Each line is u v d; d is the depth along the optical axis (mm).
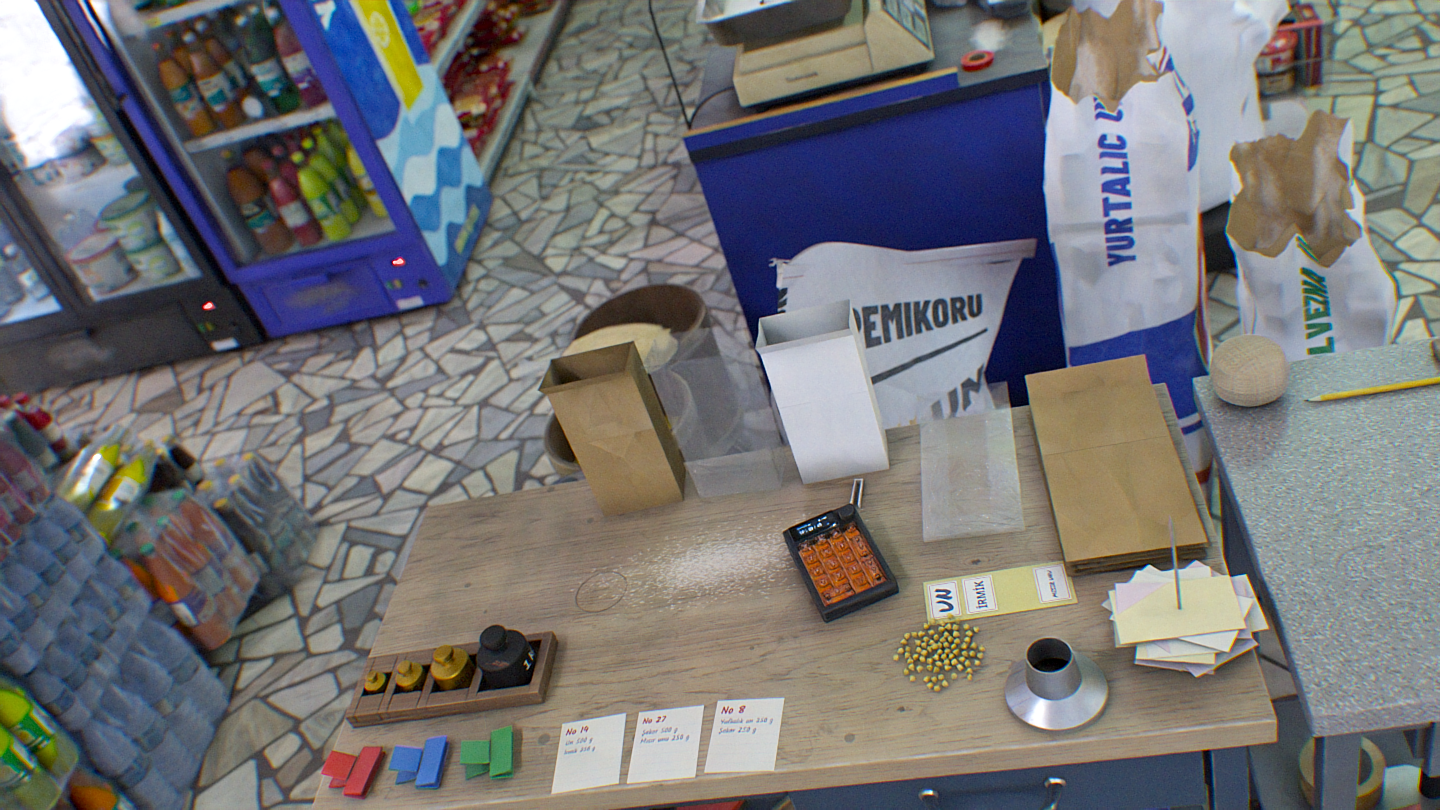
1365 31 3662
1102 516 1329
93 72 3405
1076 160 1964
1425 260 2795
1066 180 1987
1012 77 2258
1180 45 2654
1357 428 1360
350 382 3742
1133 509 1325
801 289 1937
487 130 4611
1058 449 1425
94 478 2644
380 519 3152
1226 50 2694
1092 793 1257
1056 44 1891
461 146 4204
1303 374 1449
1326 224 2001
